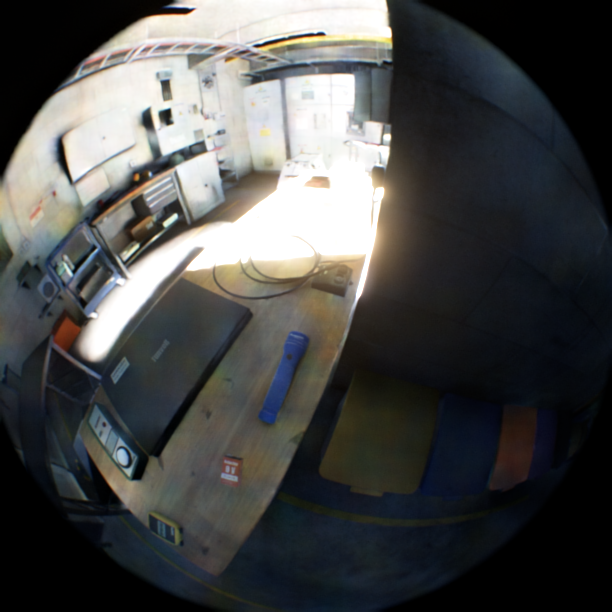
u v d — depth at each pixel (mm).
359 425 476
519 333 259
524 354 278
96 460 155
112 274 1485
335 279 384
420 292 342
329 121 2334
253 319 380
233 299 415
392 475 363
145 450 192
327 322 368
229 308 370
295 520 556
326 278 401
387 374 652
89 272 1384
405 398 508
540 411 286
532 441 224
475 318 311
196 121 2011
